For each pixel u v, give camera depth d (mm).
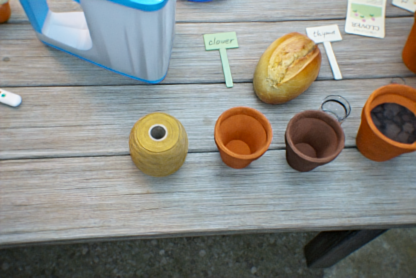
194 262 1488
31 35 880
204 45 894
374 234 1126
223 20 924
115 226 735
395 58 904
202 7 933
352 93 866
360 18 936
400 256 1536
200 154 796
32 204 743
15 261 1462
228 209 757
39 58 860
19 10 903
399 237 1563
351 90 868
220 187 772
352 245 1223
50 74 847
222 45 891
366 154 800
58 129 801
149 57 774
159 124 715
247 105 843
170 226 740
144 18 685
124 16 694
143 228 736
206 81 862
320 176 791
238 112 749
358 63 895
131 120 816
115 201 752
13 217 733
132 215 744
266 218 754
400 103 776
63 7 912
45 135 795
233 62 881
